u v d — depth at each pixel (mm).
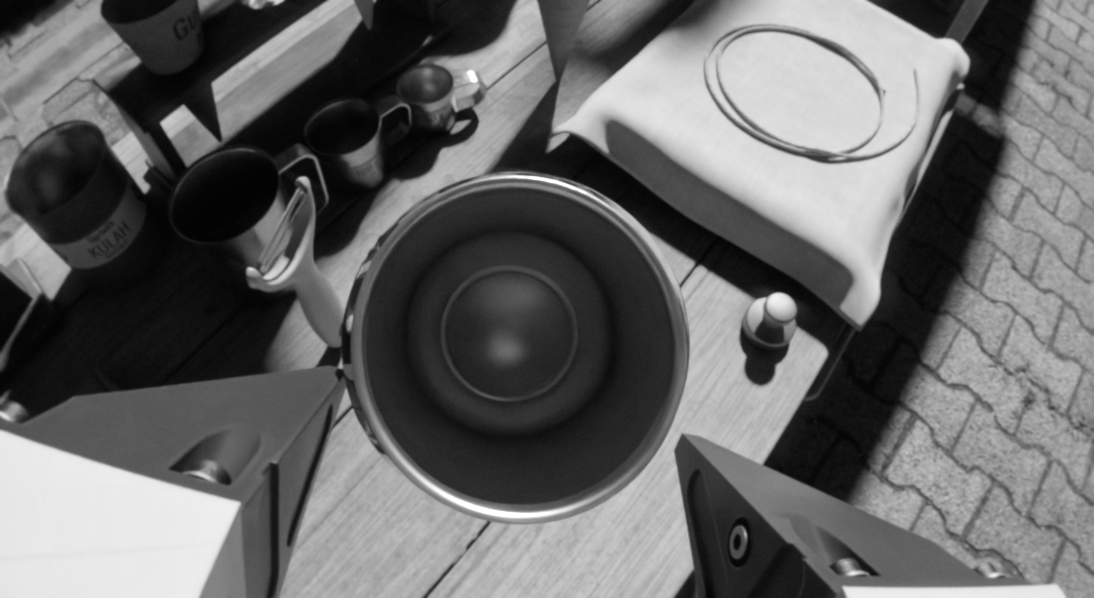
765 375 489
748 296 523
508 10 685
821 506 105
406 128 574
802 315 516
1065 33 1981
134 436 71
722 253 542
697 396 479
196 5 431
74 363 465
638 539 426
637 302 169
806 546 87
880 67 608
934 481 1177
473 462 163
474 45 655
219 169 467
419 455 142
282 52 645
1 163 1481
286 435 87
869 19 646
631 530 429
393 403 157
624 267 166
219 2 495
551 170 577
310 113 586
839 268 493
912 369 1299
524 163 579
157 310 493
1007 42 1902
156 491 59
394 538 419
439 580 412
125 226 460
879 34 635
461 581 408
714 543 111
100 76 451
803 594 79
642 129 542
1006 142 1657
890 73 604
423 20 651
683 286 525
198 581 52
